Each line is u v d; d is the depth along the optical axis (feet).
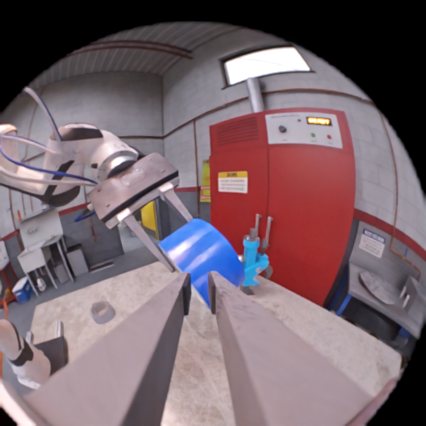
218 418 0.743
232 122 2.747
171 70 4.492
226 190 3.841
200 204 8.241
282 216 2.829
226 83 3.462
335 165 1.425
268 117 1.989
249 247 1.810
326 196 1.857
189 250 0.424
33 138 3.013
